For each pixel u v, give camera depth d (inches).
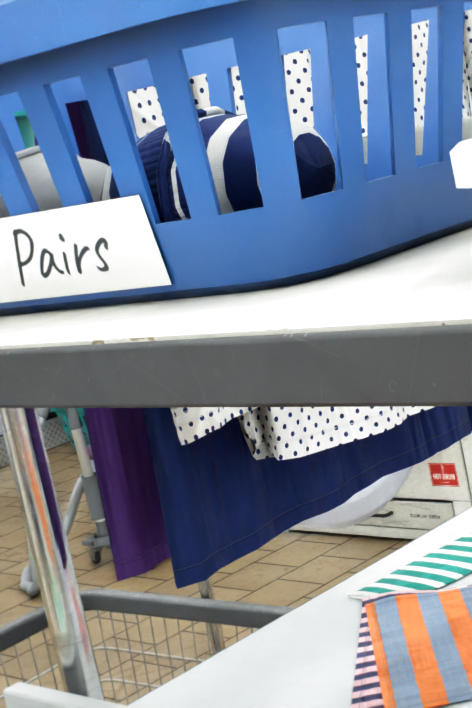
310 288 18.87
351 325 15.06
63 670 47.83
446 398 14.19
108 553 199.22
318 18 18.49
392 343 14.49
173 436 44.33
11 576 197.64
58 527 47.30
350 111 19.24
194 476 45.23
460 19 21.04
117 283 21.05
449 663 48.83
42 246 21.72
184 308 19.49
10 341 19.77
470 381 13.93
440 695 46.43
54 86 28.45
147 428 43.84
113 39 18.99
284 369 15.64
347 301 16.93
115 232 20.61
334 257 19.55
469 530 63.14
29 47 19.14
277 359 15.67
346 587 58.99
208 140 20.31
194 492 45.06
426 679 47.90
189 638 159.16
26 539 215.64
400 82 20.06
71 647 47.59
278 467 48.65
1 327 21.78
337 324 15.33
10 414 46.47
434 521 173.23
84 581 188.42
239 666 52.78
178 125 19.00
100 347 17.77
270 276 19.40
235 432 46.47
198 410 41.50
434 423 54.69
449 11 20.78
